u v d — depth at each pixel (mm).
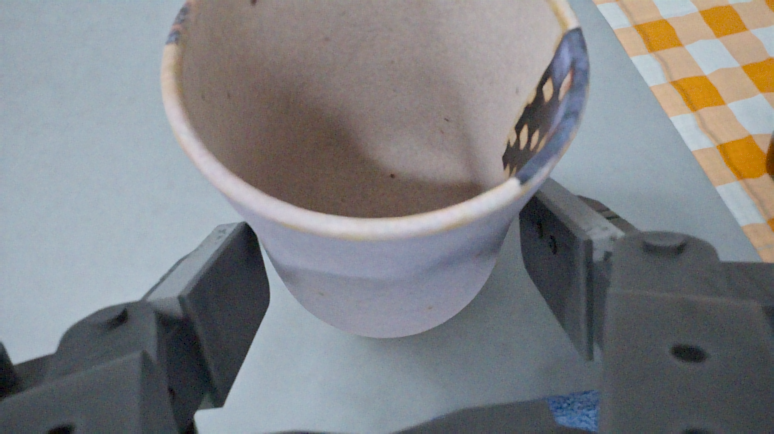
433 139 146
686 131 174
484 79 107
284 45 102
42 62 191
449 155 147
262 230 72
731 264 66
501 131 108
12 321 145
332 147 148
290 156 132
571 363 139
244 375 138
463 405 134
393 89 129
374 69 121
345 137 148
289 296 148
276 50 101
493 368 138
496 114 109
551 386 136
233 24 88
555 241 83
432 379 137
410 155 154
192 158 65
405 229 60
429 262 75
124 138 175
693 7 201
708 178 166
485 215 62
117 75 188
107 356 57
